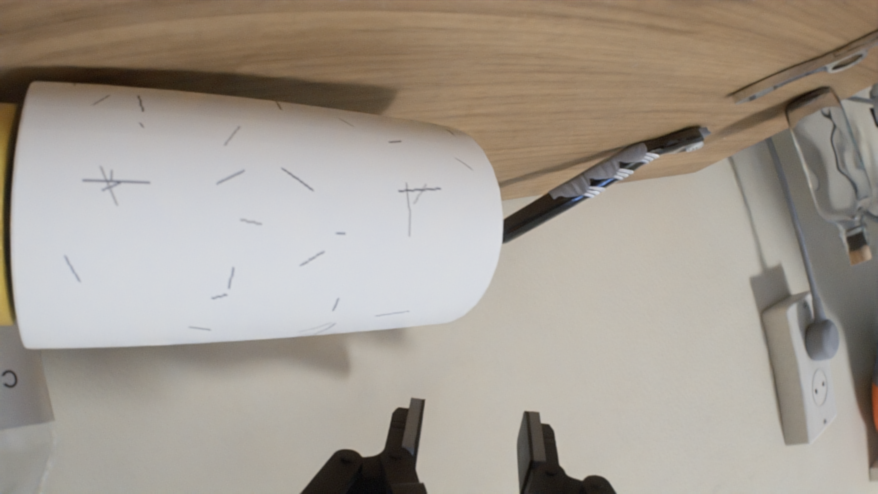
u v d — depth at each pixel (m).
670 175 0.410
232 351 0.253
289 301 0.103
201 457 0.232
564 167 0.293
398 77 0.143
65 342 0.083
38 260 0.071
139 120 0.085
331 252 0.103
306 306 0.106
